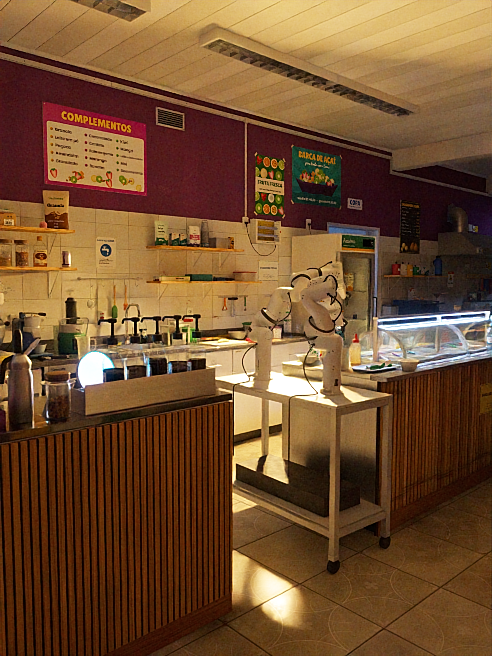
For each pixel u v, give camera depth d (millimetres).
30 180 4169
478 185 8924
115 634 2041
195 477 2248
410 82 4783
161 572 2166
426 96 5142
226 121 5391
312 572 2767
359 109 5535
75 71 4351
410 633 2287
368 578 2709
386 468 2960
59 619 1896
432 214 8037
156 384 2164
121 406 2066
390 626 2333
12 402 1862
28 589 1811
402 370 3280
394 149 7207
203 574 2308
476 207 8923
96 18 3622
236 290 5603
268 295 5906
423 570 2785
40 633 1847
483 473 4009
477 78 4686
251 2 3414
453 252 8000
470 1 3398
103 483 1977
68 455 1876
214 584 2352
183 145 5072
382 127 6180
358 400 2798
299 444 3547
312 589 2612
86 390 1968
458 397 3693
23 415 1869
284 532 3206
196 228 5059
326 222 6475
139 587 2099
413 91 5009
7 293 4103
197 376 2296
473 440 3881
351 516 2891
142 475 2078
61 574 1884
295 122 5988
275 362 5140
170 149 4981
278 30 3794
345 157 6637
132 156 4724
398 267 7210
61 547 1879
